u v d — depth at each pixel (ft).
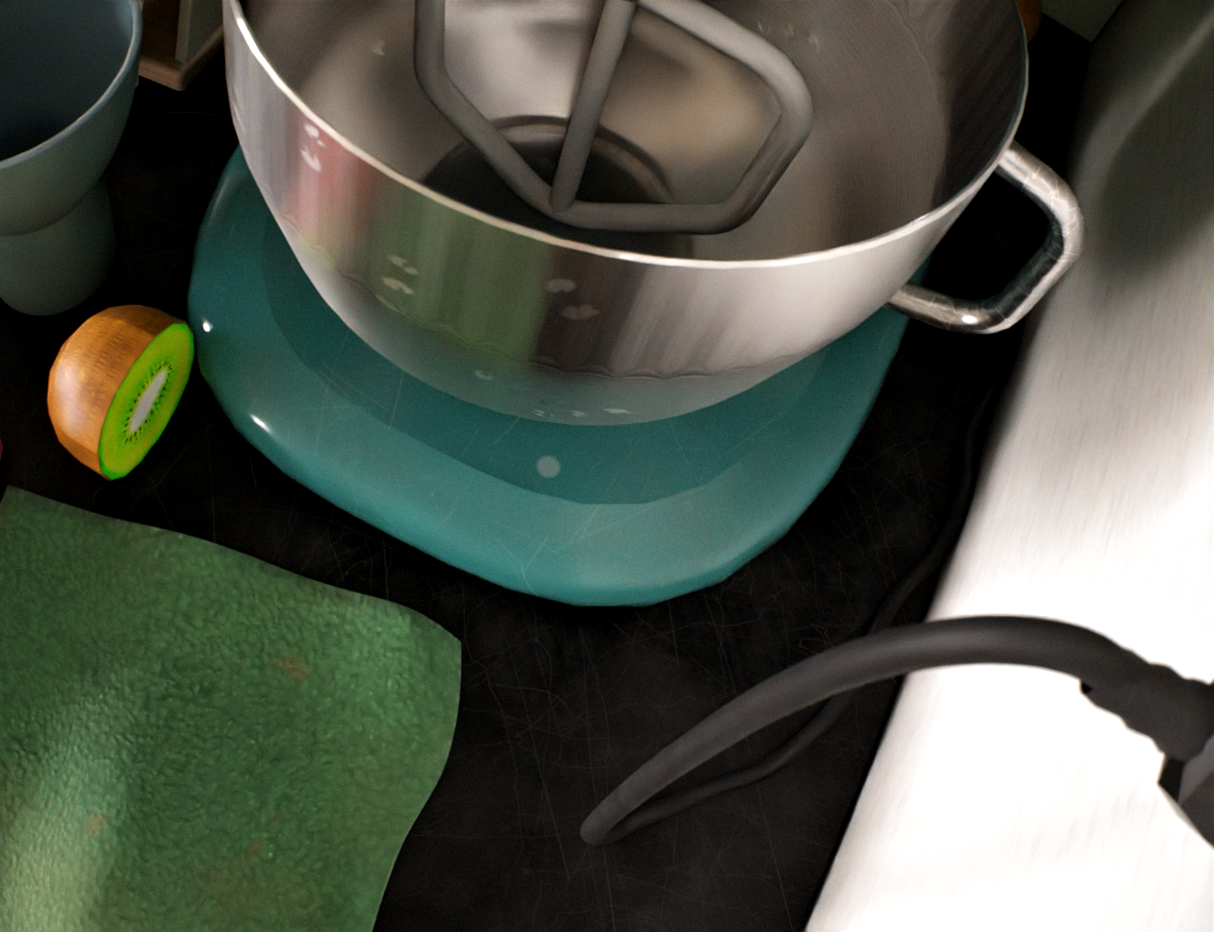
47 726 1.170
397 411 1.251
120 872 1.064
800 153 1.283
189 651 1.210
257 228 1.296
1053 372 1.372
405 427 1.246
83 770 1.129
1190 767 0.467
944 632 0.501
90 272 1.305
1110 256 1.335
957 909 0.935
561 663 1.317
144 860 1.080
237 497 1.309
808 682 0.584
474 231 0.767
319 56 1.165
